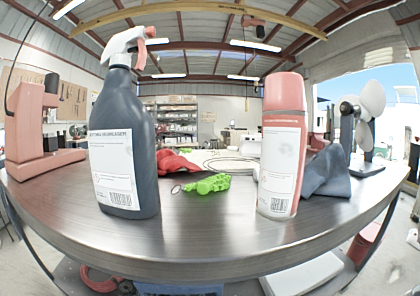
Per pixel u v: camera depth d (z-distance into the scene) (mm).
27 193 131
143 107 180
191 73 5808
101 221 153
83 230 124
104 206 172
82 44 1934
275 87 166
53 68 1337
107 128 155
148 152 176
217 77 5758
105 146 158
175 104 4333
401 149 2779
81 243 103
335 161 260
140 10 1575
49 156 304
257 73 5585
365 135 345
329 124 4118
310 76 2954
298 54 3411
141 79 5441
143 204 173
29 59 584
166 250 126
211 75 5723
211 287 375
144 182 172
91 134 159
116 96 158
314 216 171
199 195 264
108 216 168
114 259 107
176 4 1628
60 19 891
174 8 1624
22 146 172
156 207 193
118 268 109
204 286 370
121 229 147
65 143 485
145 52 172
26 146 192
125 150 158
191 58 4406
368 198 175
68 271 352
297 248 127
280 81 160
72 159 426
